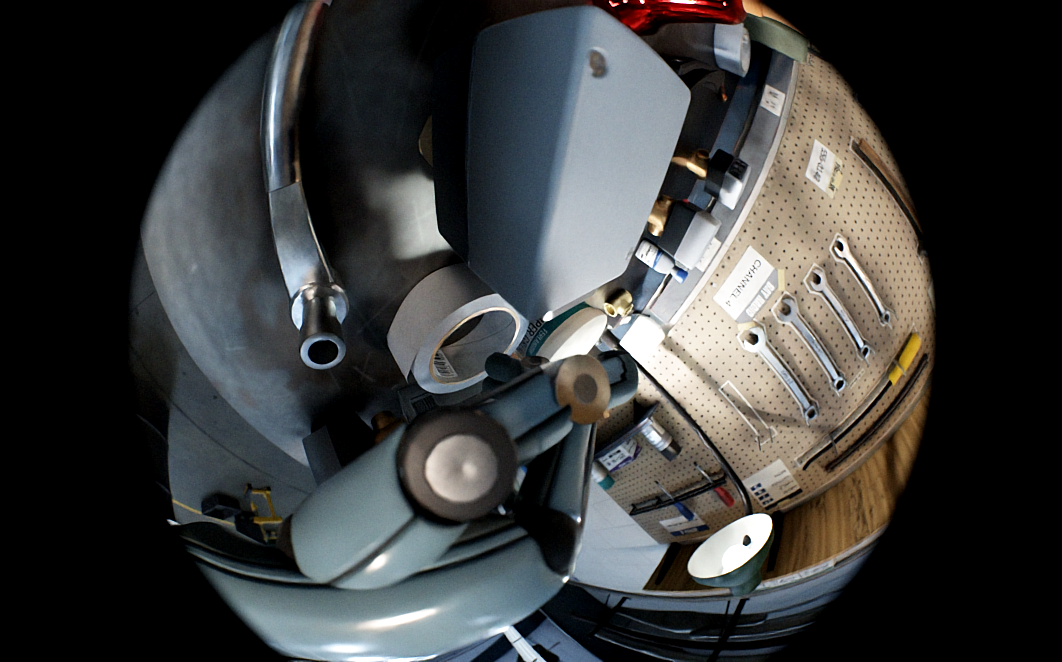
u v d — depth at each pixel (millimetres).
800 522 192
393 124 71
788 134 140
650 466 675
